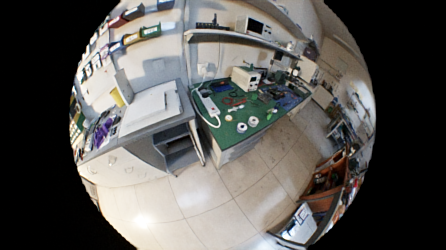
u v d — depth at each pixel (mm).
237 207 693
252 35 450
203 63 657
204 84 769
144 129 316
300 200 579
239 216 615
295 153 1148
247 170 999
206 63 665
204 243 331
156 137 691
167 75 595
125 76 332
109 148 202
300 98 821
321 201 314
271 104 658
